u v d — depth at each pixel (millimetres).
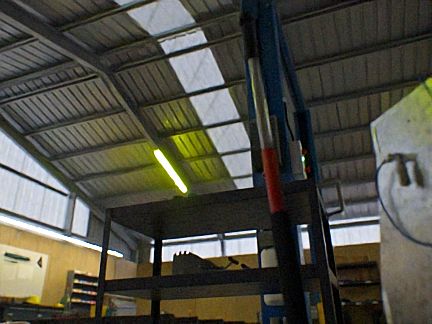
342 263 8985
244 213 1689
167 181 9412
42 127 8187
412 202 813
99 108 7609
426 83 809
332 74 6554
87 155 8835
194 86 6987
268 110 2895
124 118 7779
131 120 7827
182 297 1865
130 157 8774
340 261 9132
